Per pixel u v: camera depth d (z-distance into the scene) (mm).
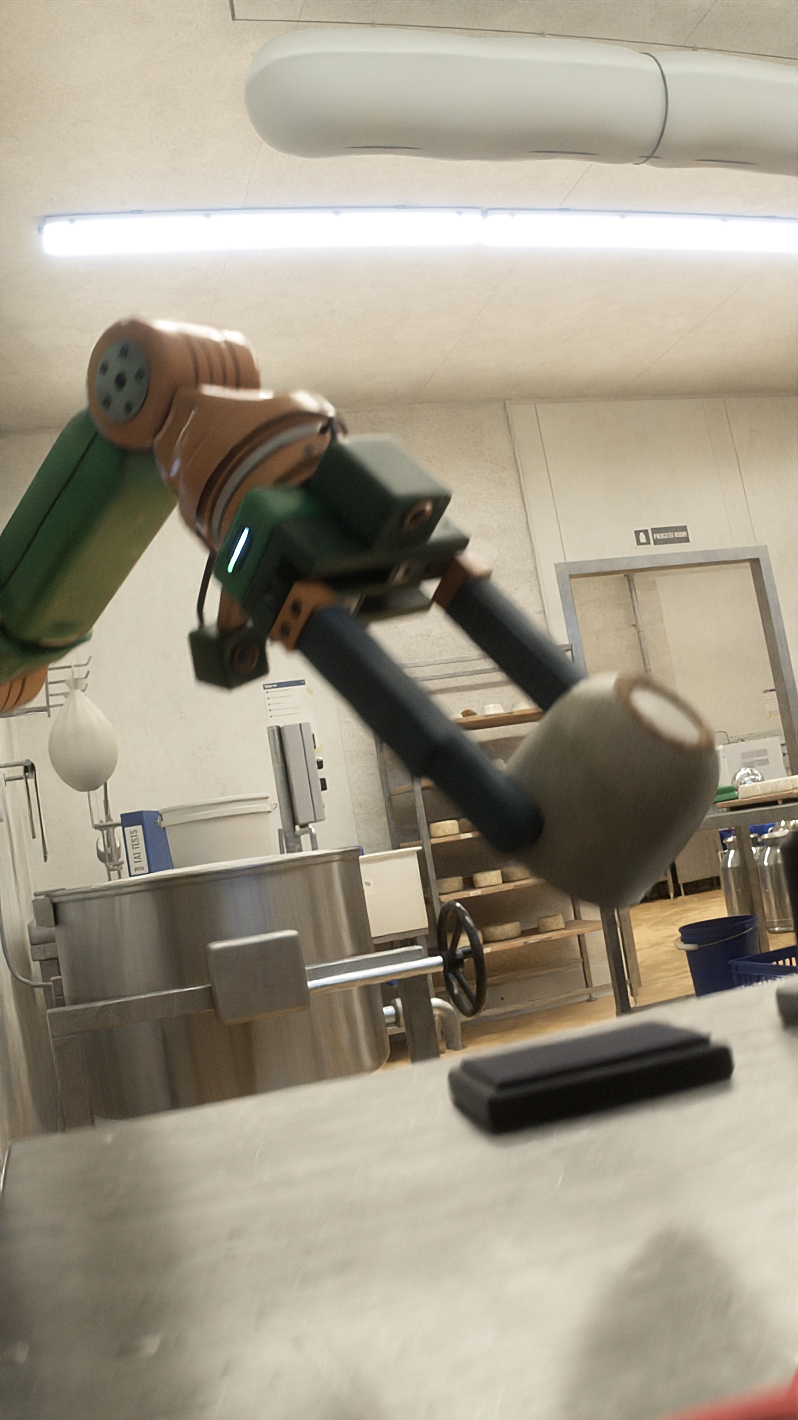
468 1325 220
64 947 1979
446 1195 309
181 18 2991
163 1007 1733
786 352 6267
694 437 6714
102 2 2869
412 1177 332
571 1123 363
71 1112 1674
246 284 4620
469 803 355
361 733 5926
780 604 6696
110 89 3244
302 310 4939
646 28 3322
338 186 4000
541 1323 216
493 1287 238
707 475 6697
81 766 2816
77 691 2894
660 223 4498
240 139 3618
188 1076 1837
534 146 3098
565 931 5450
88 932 1917
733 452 6771
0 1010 2063
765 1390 173
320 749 5856
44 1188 376
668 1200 274
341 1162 361
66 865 5455
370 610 431
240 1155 388
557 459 6452
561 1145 340
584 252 4783
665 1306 213
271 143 2965
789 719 6620
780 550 6753
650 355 6056
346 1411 191
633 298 5311
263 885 1901
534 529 6349
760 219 4634
